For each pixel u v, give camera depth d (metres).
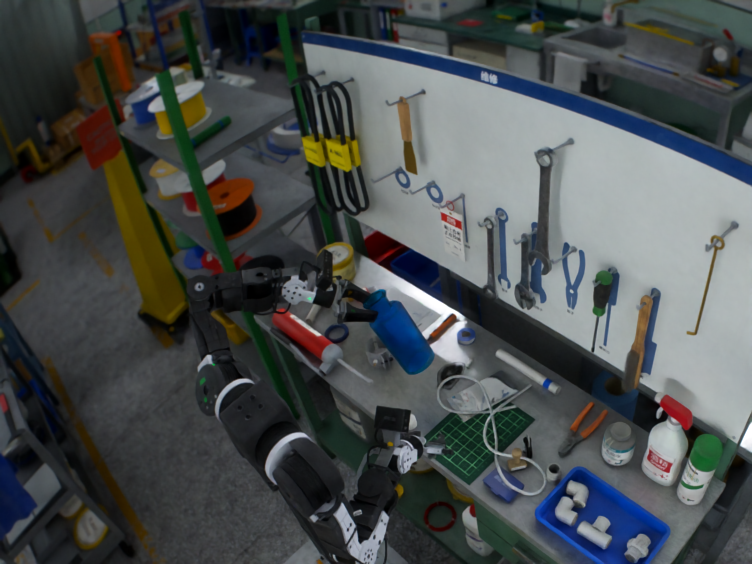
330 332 1.740
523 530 1.383
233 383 1.091
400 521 2.288
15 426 1.545
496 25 3.303
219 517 2.289
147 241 2.475
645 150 0.966
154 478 2.391
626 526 1.381
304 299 1.270
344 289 1.349
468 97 1.141
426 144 1.331
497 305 1.936
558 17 3.407
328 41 1.275
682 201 0.989
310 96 1.346
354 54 1.255
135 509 2.301
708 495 1.425
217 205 1.800
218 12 5.133
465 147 1.255
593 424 1.527
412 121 1.304
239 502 2.330
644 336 1.230
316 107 1.508
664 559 1.336
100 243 3.478
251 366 2.555
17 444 1.417
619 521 1.389
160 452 2.469
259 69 5.102
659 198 1.018
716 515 1.982
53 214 3.854
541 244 1.180
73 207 3.861
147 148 1.700
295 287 1.243
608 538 1.329
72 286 3.225
